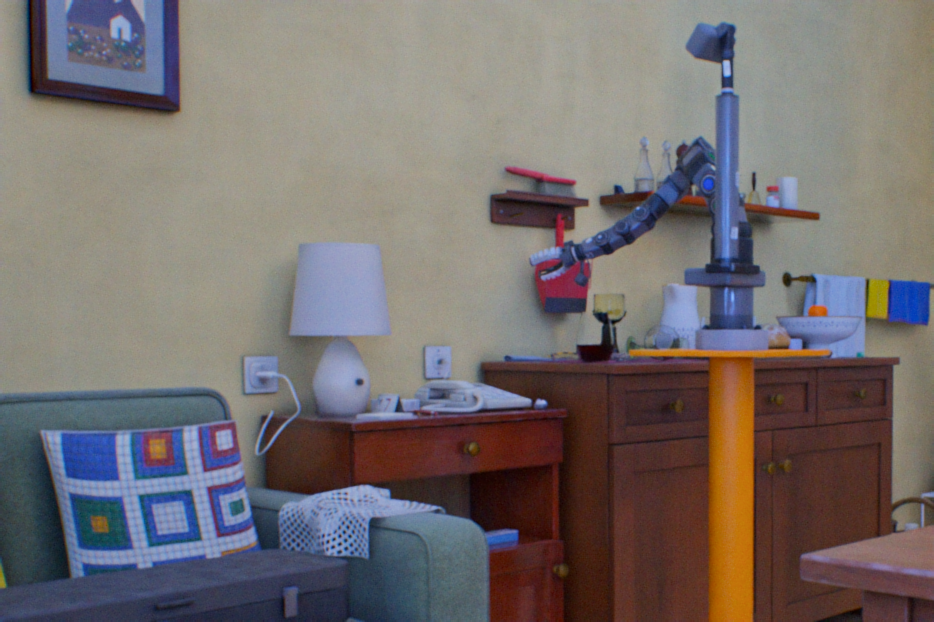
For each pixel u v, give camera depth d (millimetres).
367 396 2859
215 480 2339
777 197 4082
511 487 3203
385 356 3119
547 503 3122
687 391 3269
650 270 3842
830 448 3764
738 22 4114
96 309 2572
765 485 3527
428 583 2215
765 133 4248
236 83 2786
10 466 2190
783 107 4318
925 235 5072
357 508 2417
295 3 2888
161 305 2677
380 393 3113
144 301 2648
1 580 2036
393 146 3111
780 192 4138
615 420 3058
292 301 2916
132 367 2634
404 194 3142
